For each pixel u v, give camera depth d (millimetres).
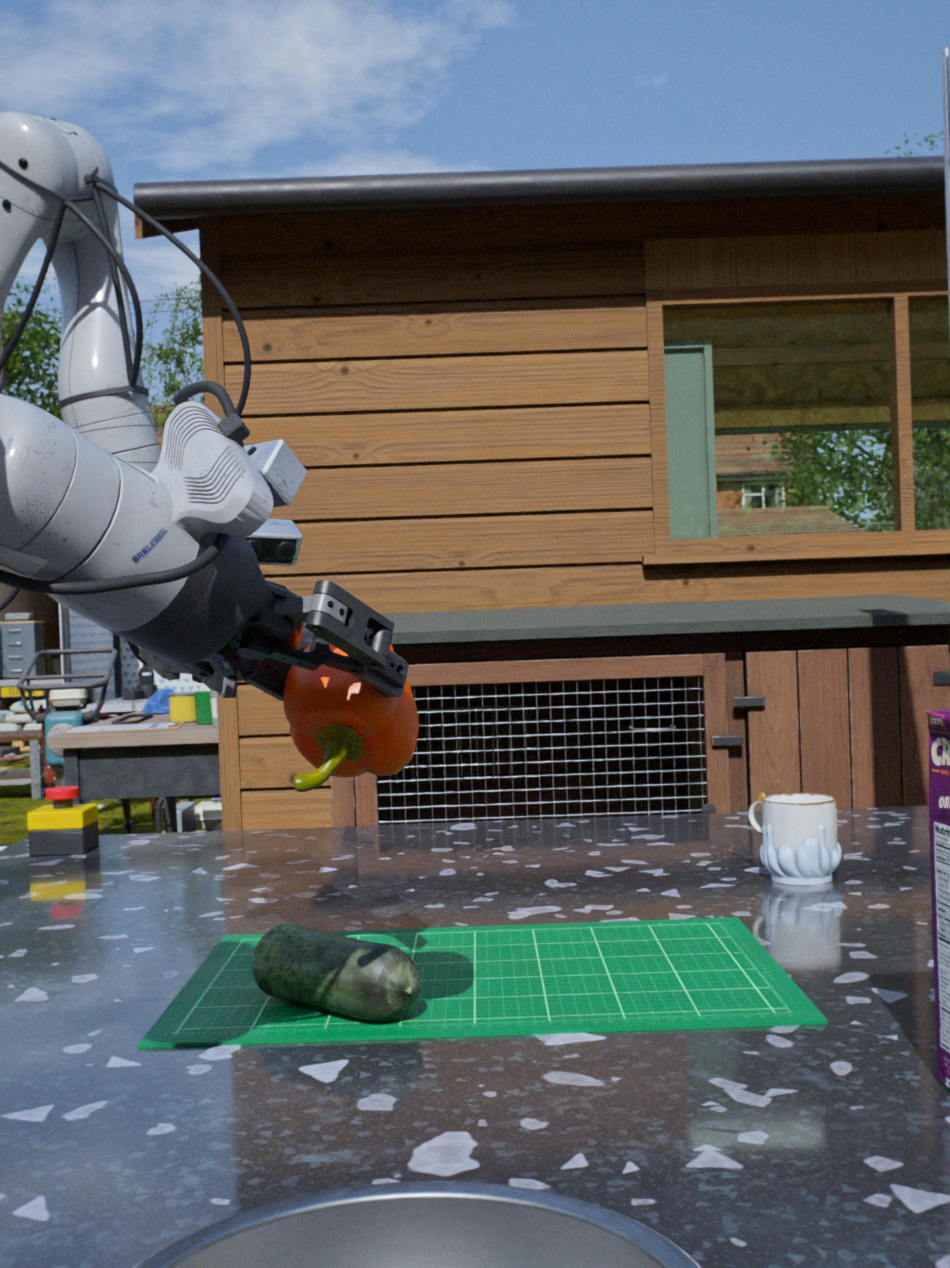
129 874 1494
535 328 3017
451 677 2447
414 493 3021
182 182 2812
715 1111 724
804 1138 682
